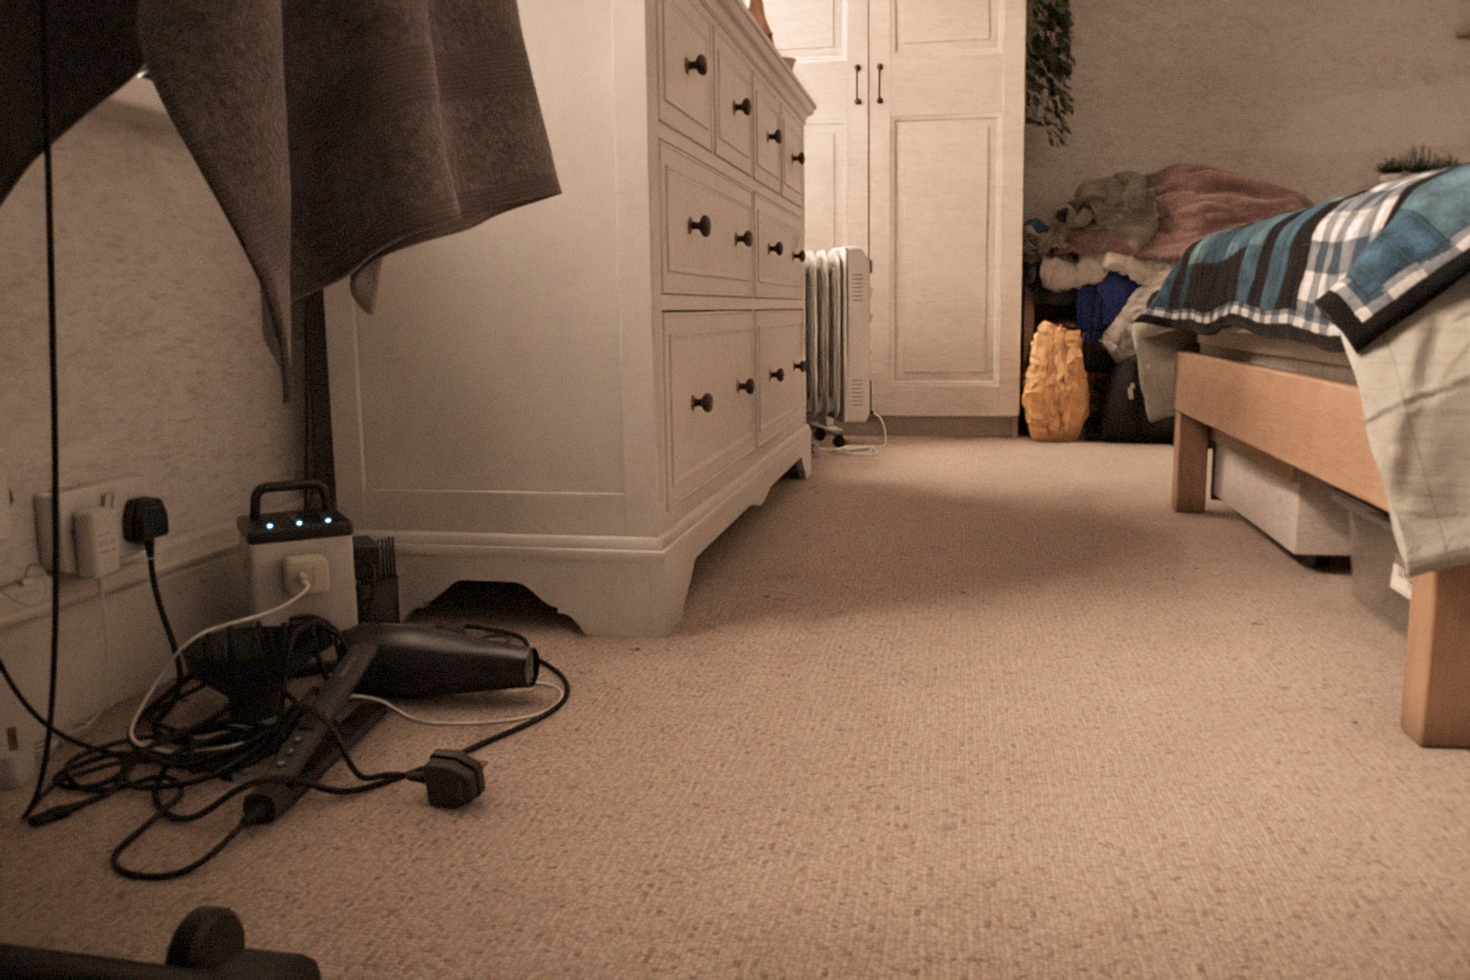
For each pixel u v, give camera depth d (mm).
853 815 1001
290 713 1101
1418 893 844
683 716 1253
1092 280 3866
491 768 1115
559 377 1550
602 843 954
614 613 1565
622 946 797
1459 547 1043
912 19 3716
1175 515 2401
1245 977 744
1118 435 3639
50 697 895
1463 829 945
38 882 889
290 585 1352
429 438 1600
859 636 1550
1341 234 1299
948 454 3446
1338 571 1876
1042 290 3978
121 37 836
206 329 1481
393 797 1049
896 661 1437
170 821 1000
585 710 1276
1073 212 3920
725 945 797
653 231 1502
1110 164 4220
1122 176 3933
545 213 1519
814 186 3857
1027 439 3807
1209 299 1964
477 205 756
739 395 2116
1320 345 1338
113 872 906
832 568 1957
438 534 1605
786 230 2655
